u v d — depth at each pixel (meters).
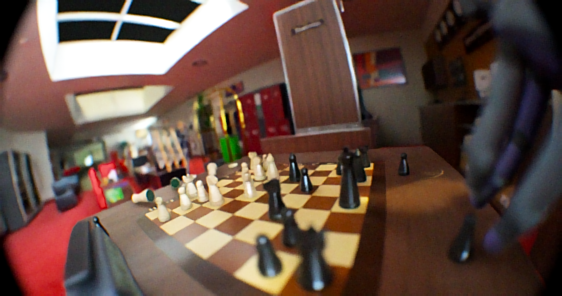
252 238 0.209
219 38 2.900
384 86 3.513
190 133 7.695
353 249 0.158
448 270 0.087
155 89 5.881
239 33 2.894
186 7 2.443
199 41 2.790
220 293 0.122
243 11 2.198
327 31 0.946
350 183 0.237
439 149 2.120
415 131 3.389
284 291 0.122
